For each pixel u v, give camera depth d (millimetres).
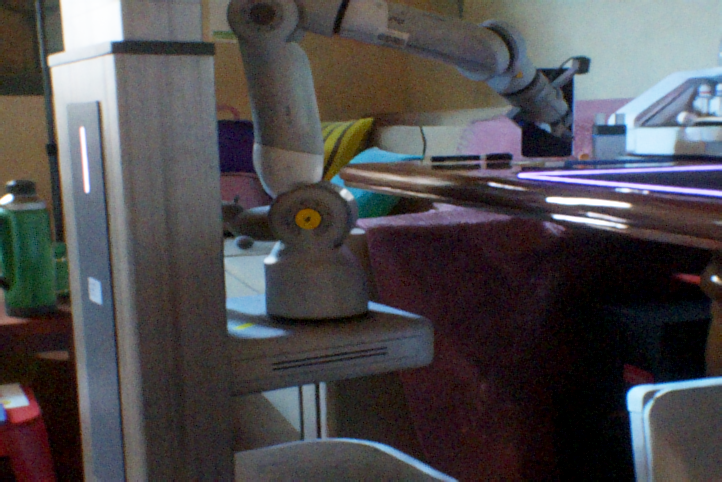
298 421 1904
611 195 828
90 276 1146
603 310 1491
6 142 3206
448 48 1178
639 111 1577
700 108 1547
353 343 1195
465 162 1444
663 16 2179
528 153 1522
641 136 1551
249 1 1171
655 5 2203
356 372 1204
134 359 1043
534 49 2718
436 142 2446
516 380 1707
